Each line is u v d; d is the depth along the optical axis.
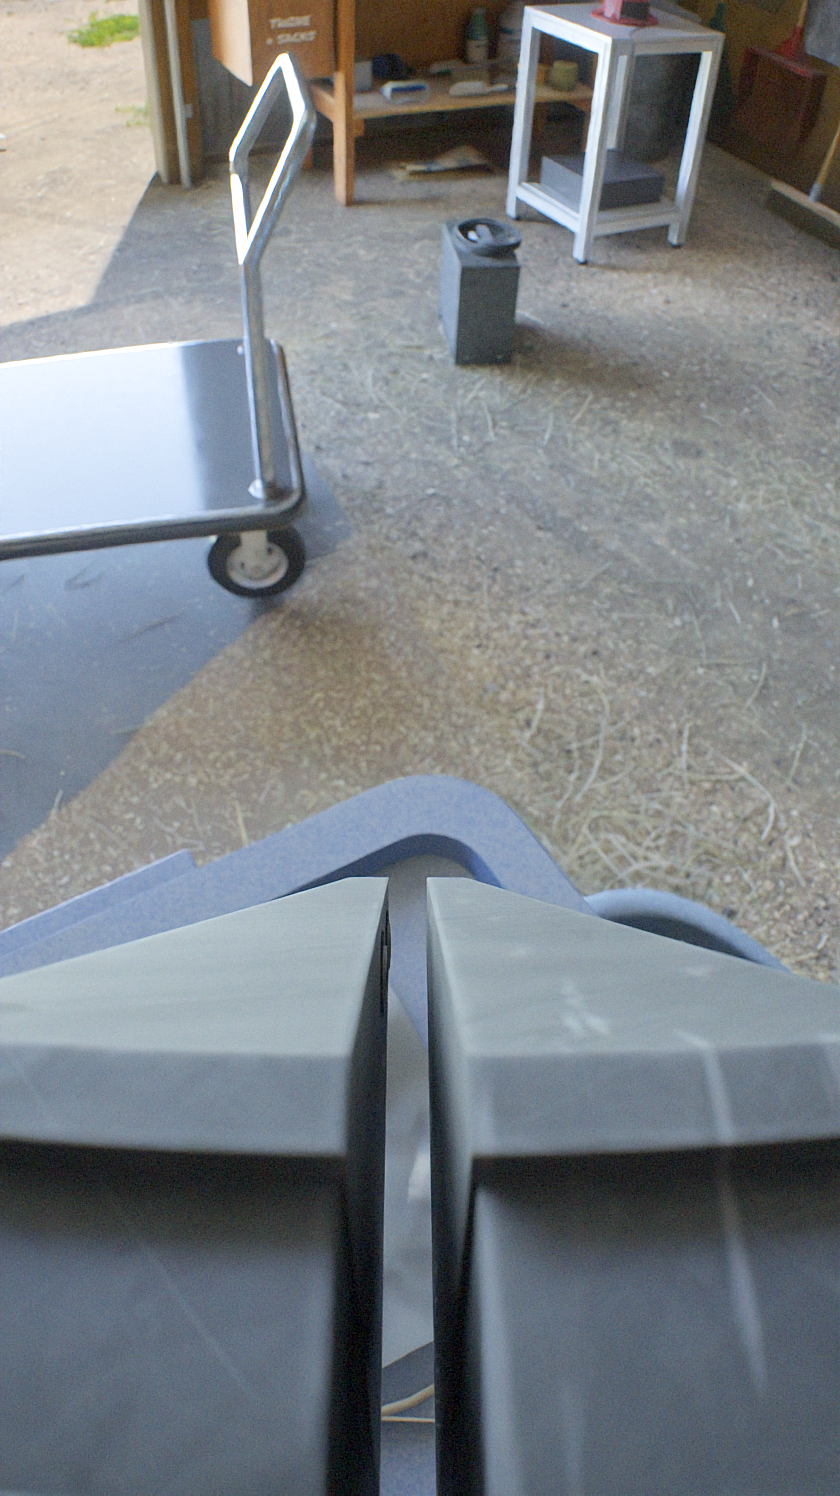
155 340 2.721
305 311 2.837
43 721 1.822
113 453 1.874
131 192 3.462
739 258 3.235
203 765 1.771
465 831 0.504
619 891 1.154
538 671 1.945
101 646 1.948
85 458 1.863
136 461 1.857
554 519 2.242
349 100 3.063
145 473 1.833
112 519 1.745
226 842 1.671
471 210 3.379
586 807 1.743
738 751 1.833
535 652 1.977
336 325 2.783
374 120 3.825
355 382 2.585
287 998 0.054
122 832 1.675
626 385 2.629
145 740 1.802
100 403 1.987
